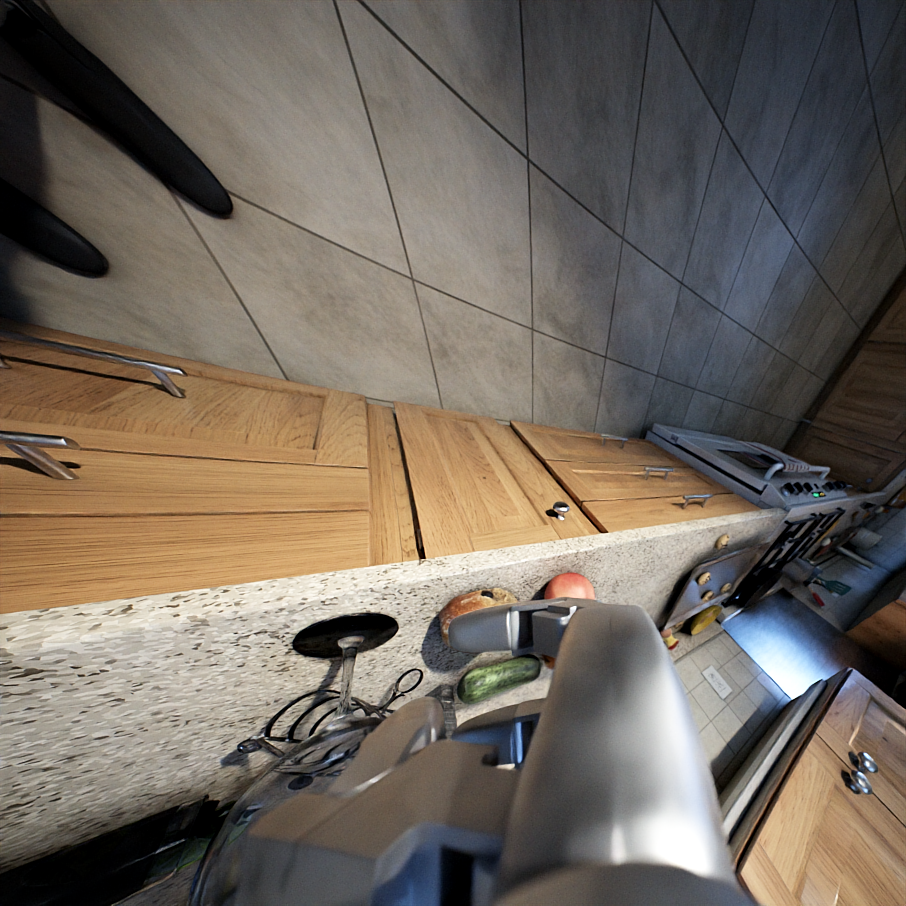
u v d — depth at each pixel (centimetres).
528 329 89.1
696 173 91.0
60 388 42.7
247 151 56.7
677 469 105.5
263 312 65.3
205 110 54.2
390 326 74.2
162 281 59.7
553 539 46.0
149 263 58.4
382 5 56.4
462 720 55.1
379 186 63.5
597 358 106.0
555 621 11.3
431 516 41.9
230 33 52.6
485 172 69.0
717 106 85.9
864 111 111.2
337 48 56.1
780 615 144.2
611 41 70.2
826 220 127.7
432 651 37.3
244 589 24.2
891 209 145.7
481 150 67.4
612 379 114.5
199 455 39.3
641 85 75.7
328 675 31.0
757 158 98.6
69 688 21.5
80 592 24.5
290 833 5.5
